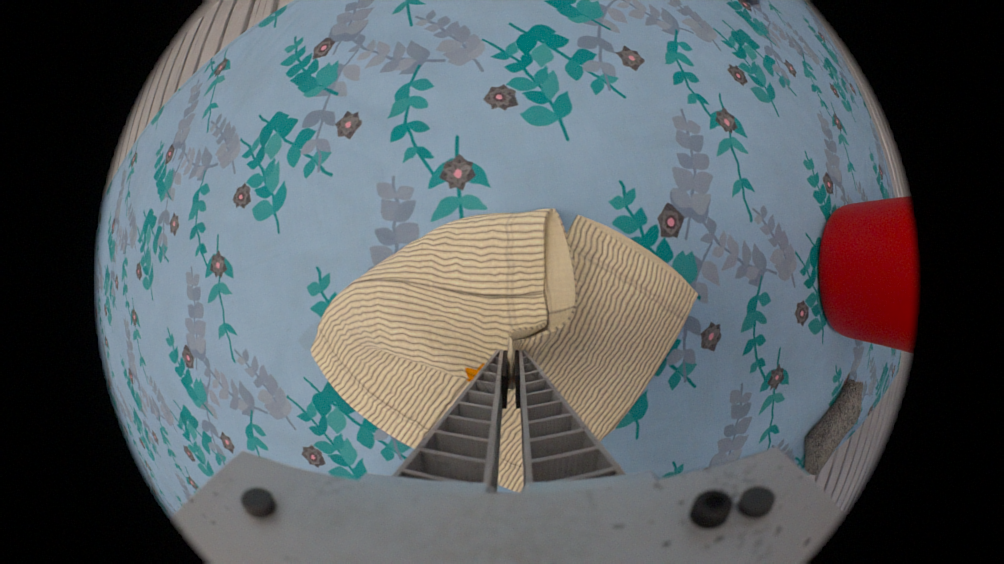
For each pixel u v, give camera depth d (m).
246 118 0.203
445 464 0.078
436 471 0.079
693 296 0.209
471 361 0.173
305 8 0.199
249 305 0.210
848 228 0.173
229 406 0.212
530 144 0.209
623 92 0.208
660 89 0.208
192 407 0.212
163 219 0.204
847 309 0.176
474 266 0.187
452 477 0.078
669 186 0.211
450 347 0.172
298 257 0.209
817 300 0.217
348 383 0.210
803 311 0.217
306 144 0.206
